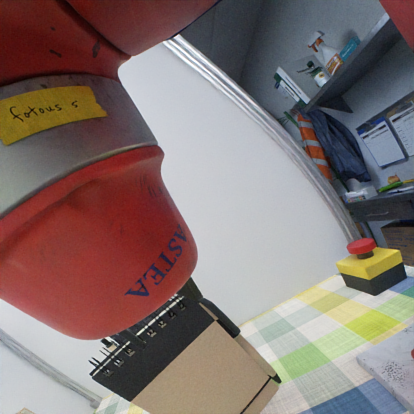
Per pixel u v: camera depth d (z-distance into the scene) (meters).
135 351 0.136
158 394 0.148
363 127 0.490
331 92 0.338
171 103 0.138
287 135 0.162
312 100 0.415
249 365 0.190
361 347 0.186
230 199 0.253
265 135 0.175
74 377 0.480
